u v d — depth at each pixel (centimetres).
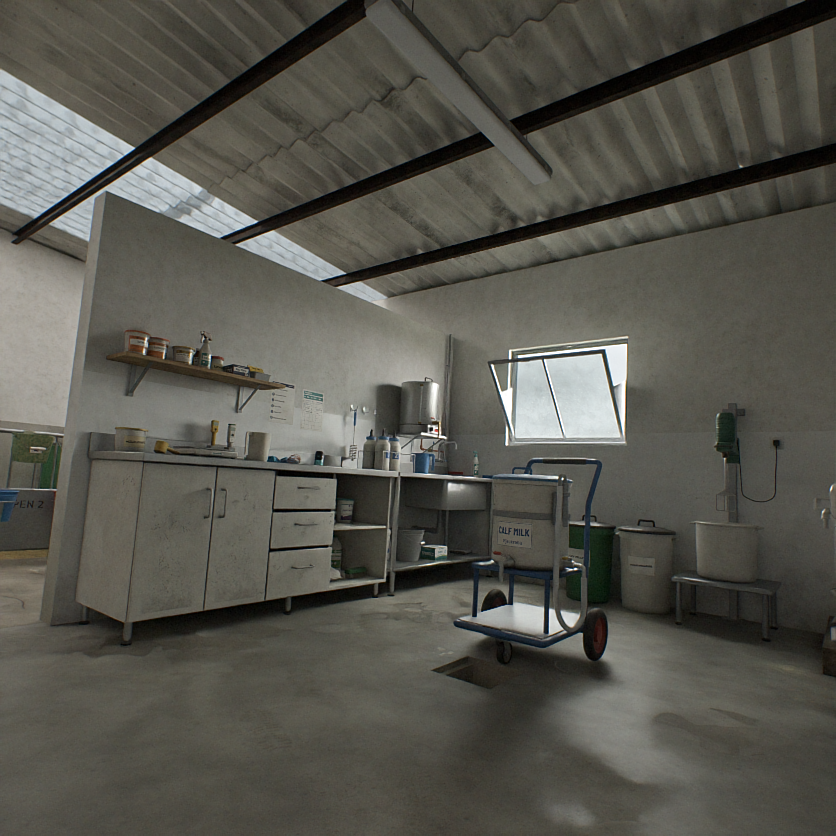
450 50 297.3
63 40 322.5
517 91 318.6
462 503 467.6
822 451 364.2
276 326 388.5
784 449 377.2
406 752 166.9
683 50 277.2
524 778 155.8
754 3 252.9
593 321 472.9
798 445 372.6
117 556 260.0
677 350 427.9
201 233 345.0
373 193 432.6
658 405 431.6
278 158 403.4
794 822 141.9
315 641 273.8
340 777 150.9
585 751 174.1
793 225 390.4
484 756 167.2
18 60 338.2
